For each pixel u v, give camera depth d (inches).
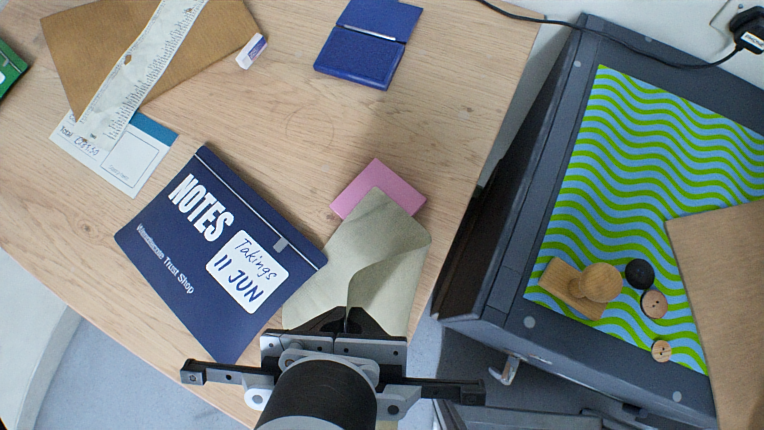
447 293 31.16
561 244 14.30
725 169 14.88
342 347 8.58
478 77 18.25
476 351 40.91
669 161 15.12
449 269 41.42
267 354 8.68
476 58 18.60
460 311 17.10
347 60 18.34
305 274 15.15
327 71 18.37
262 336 8.60
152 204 16.40
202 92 18.82
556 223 14.56
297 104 18.28
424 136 17.40
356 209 15.98
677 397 12.36
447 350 41.10
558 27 19.90
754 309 12.87
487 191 34.24
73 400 40.77
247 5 20.54
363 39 18.69
